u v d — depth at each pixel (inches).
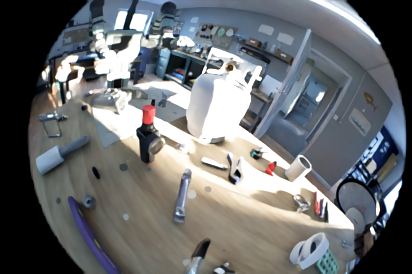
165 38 17.64
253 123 82.31
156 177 12.32
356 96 48.72
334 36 36.30
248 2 54.21
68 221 3.91
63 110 11.08
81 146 9.92
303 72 151.63
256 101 100.63
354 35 20.40
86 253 3.13
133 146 13.89
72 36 35.58
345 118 59.68
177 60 121.10
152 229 8.22
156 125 18.06
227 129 17.85
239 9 73.66
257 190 15.57
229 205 12.81
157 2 77.84
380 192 50.54
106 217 6.83
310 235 11.29
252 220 12.02
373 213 24.63
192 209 11.18
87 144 10.62
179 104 24.97
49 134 7.11
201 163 16.03
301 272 6.70
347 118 58.52
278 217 13.02
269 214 13.12
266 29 71.49
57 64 38.78
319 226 12.69
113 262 4.06
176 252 7.38
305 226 12.47
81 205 5.96
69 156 8.06
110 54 12.84
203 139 19.13
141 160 11.93
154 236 7.80
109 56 12.83
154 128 10.36
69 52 40.28
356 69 41.39
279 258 8.53
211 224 10.56
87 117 13.26
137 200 9.62
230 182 15.28
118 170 10.81
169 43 16.77
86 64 34.53
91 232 4.70
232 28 85.46
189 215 10.60
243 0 53.32
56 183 5.09
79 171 7.97
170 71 124.98
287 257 8.62
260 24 71.99
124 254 5.27
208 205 12.08
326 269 5.92
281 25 63.20
